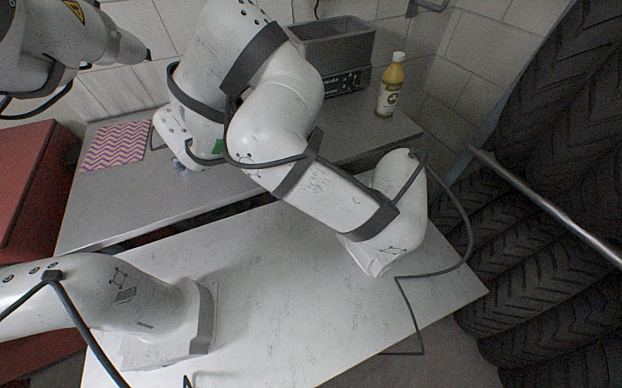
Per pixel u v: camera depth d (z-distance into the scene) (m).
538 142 0.478
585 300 0.611
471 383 0.997
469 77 1.087
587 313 0.590
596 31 0.342
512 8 0.855
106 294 0.242
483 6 0.937
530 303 0.642
